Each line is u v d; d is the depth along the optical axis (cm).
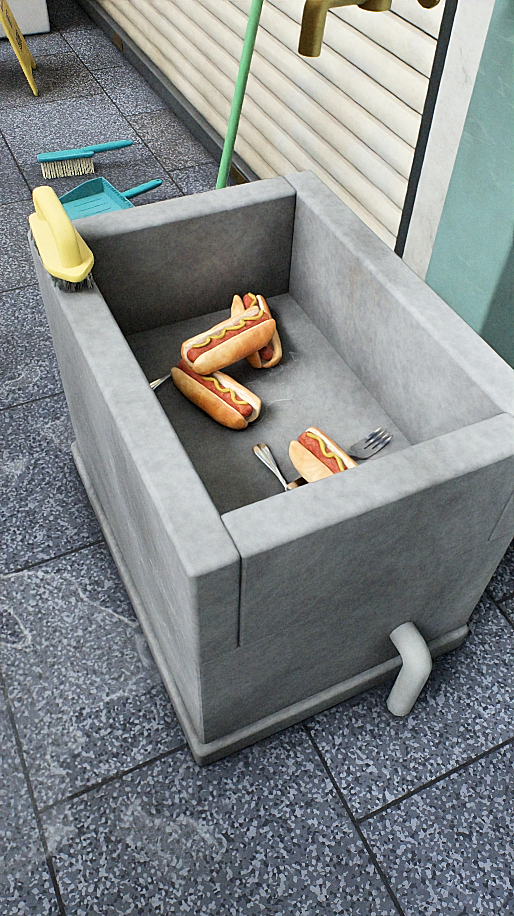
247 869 95.6
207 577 66.5
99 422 91.1
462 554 90.9
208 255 110.7
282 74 172.5
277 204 109.5
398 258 98.4
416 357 93.5
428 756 106.0
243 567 68.3
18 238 189.4
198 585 66.8
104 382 80.8
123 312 111.4
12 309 170.1
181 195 205.9
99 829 98.1
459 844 98.4
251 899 93.3
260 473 97.4
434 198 124.5
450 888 94.8
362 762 105.1
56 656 114.2
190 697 94.3
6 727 106.7
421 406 96.1
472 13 103.3
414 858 97.1
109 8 275.1
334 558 75.4
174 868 95.4
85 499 134.6
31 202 201.0
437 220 125.6
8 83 251.3
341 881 95.0
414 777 104.0
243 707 96.0
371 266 97.2
